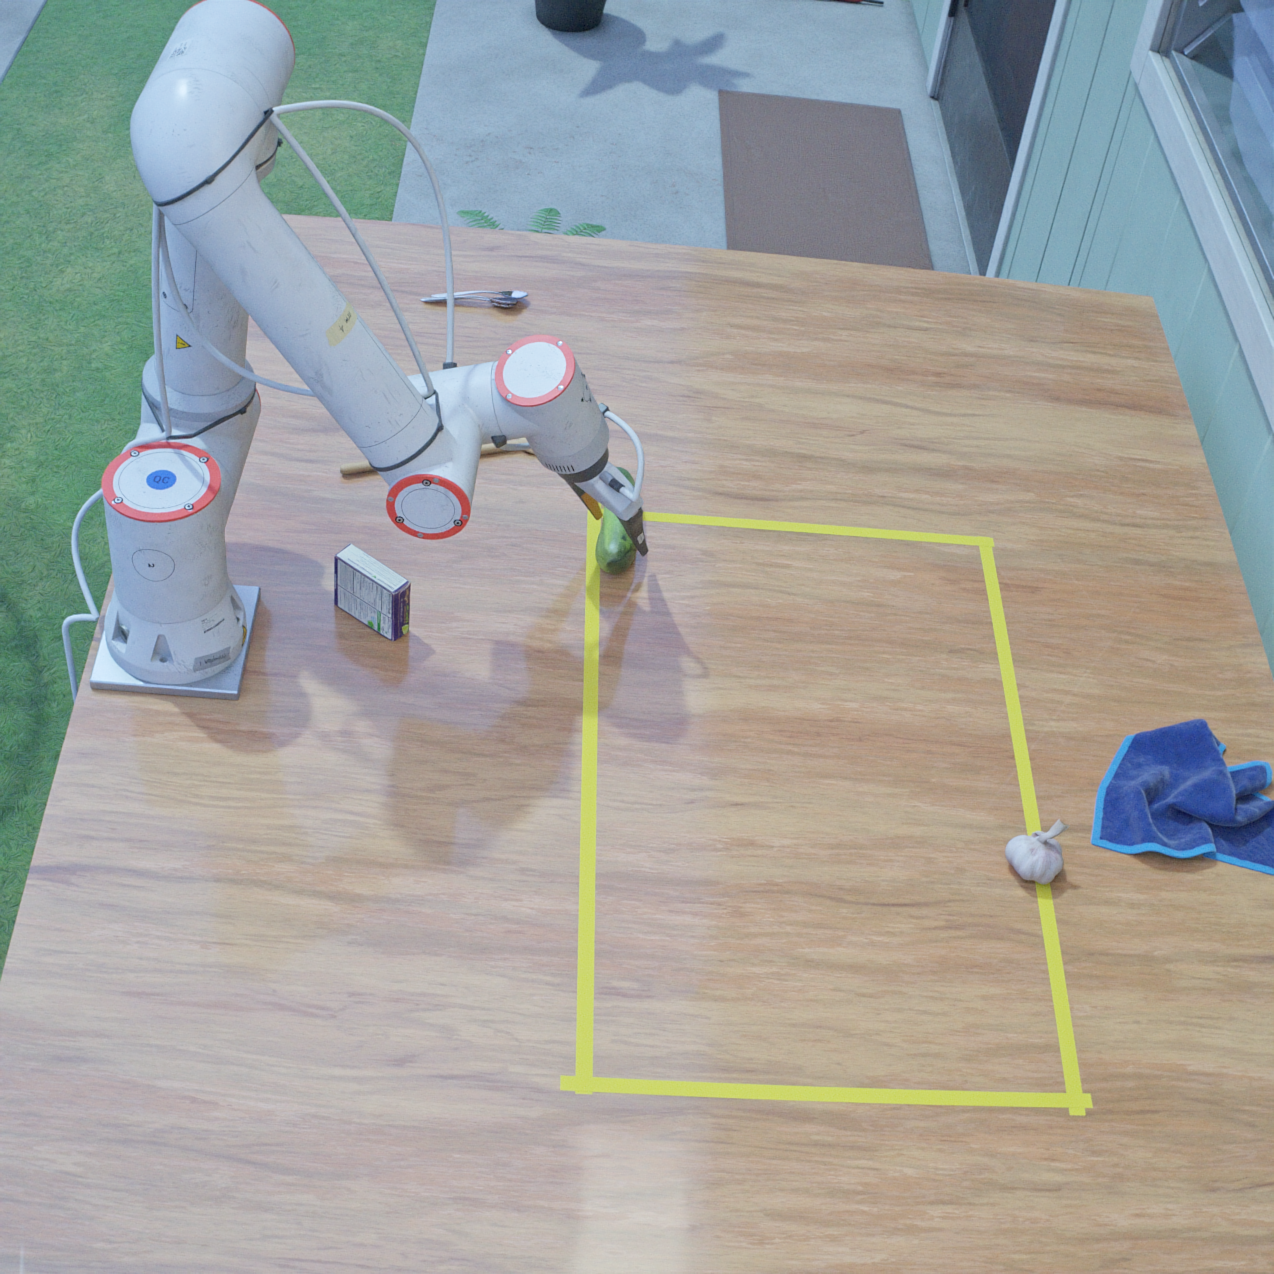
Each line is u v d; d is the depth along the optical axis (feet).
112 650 6.224
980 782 6.323
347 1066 5.327
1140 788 6.253
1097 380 7.993
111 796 5.912
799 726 6.420
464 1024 5.468
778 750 6.335
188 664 6.171
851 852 6.060
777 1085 5.425
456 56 14.648
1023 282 8.460
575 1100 5.327
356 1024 5.428
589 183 13.489
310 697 6.290
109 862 5.732
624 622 6.682
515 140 13.816
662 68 14.817
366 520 6.917
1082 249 10.501
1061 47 11.118
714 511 7.139
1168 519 7.392
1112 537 7.277
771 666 6.603
